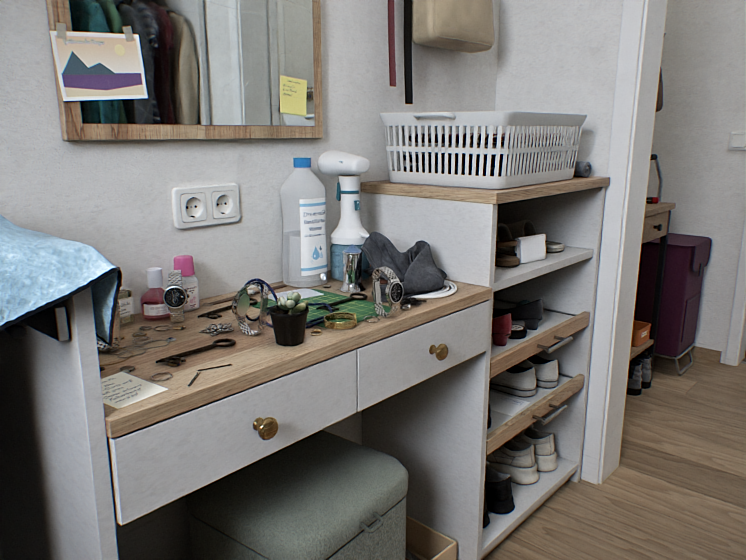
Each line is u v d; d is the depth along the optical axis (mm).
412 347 1218
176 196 1218
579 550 1713
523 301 1930
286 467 1292
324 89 1474
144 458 811
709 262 3049
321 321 1137
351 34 1512
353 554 1189
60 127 1050
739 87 2845
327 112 1493
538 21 1898
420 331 1230
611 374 1942
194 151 1243
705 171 2992
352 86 1541
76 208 1090
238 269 1368
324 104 1482
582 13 1810
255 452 954
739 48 2820
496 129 2051
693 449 2256
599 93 1817
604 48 1786
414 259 1378
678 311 2821
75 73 1031
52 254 682
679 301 2810
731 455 2218
